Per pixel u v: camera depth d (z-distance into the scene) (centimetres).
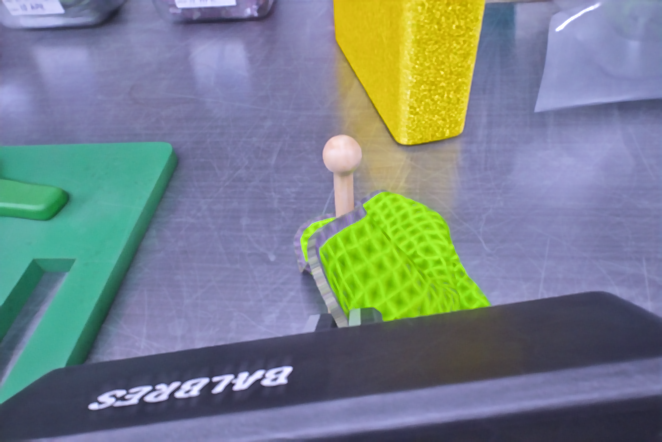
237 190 28.9
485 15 45.5
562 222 24.8
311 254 12.3
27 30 52.7
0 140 35.5
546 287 21.8
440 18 24.6
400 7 24.7
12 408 5.9
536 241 24.0
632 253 22.9
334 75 39.0
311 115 34.6
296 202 27.6
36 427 5.2
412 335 6.1
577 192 26.4
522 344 5.3
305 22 47.9
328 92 36.9
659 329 5.1
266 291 23.0
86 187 28.3
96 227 25.6
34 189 26.7
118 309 22.9
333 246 13.9
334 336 6.5
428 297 16.0
